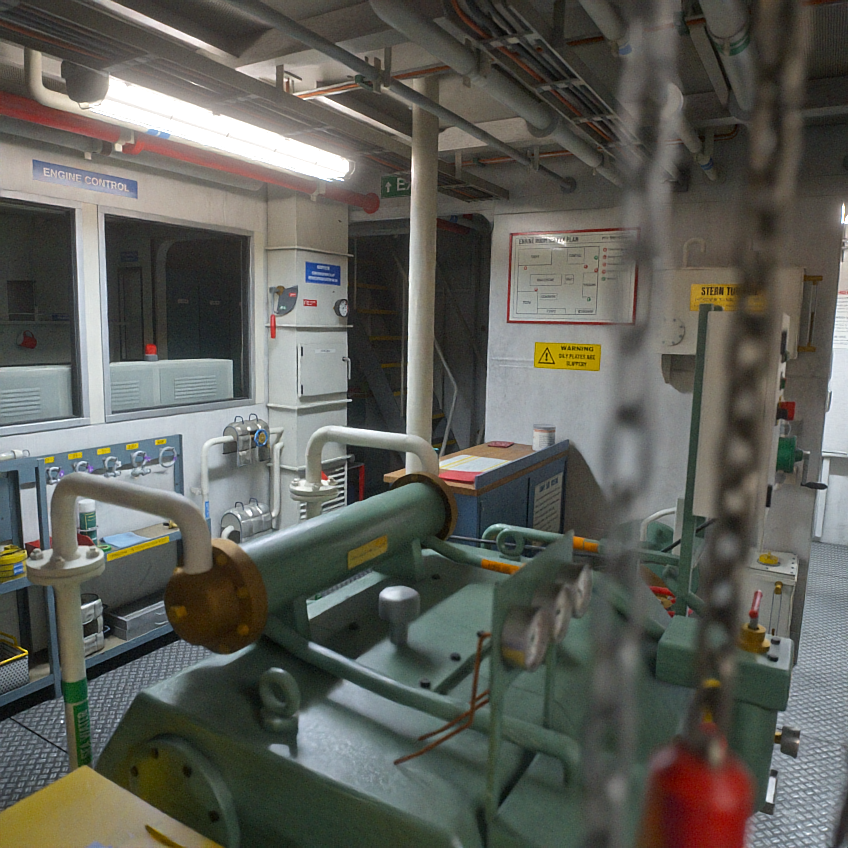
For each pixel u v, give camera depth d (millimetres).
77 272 2661
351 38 1725
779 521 2894
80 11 1410
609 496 200
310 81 2330
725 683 247
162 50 1595
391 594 1301
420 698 1041
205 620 1138
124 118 2224
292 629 1309
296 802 970
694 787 249
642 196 3036
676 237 2982
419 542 1704
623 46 1532
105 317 2786
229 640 1196
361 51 1804
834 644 3102
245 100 1915
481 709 1004
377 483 6028
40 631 2663
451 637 1349
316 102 2556
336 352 3788
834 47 1903
